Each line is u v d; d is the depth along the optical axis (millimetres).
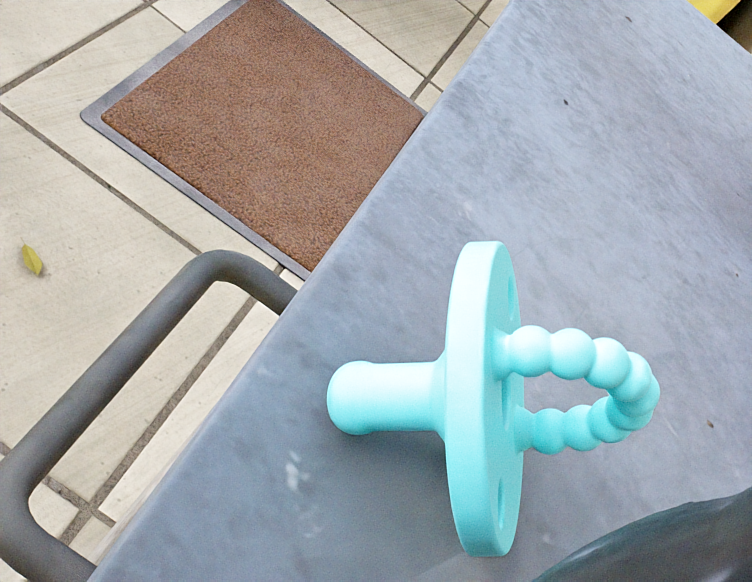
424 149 277
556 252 283
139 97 1609
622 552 129
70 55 1592
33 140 1434
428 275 242
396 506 190
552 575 134
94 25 1674
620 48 417
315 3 2150
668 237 331
